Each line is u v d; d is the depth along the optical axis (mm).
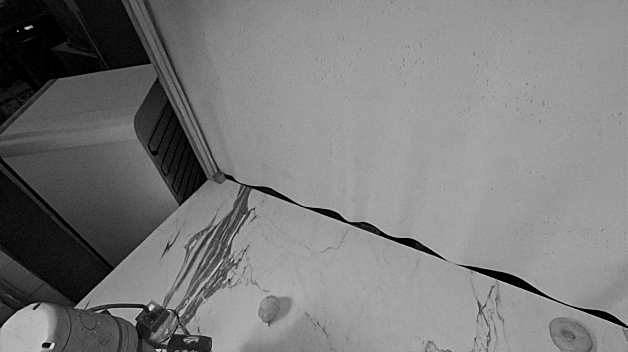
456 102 706
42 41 3446
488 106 674
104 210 1392
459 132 752
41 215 2493
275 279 1065
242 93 1044
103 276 2019
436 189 902
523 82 607
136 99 1245
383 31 687
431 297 958
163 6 965
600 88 552
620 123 575
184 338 738
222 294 1051
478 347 850
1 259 1241
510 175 740
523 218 806
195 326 987
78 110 1241
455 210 899
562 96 588
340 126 925
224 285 1073
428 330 895
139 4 965
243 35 882
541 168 694
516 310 903
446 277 996
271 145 1154
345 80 807
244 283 1069
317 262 1090
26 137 1160
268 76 939
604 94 555
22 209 2572
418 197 958
